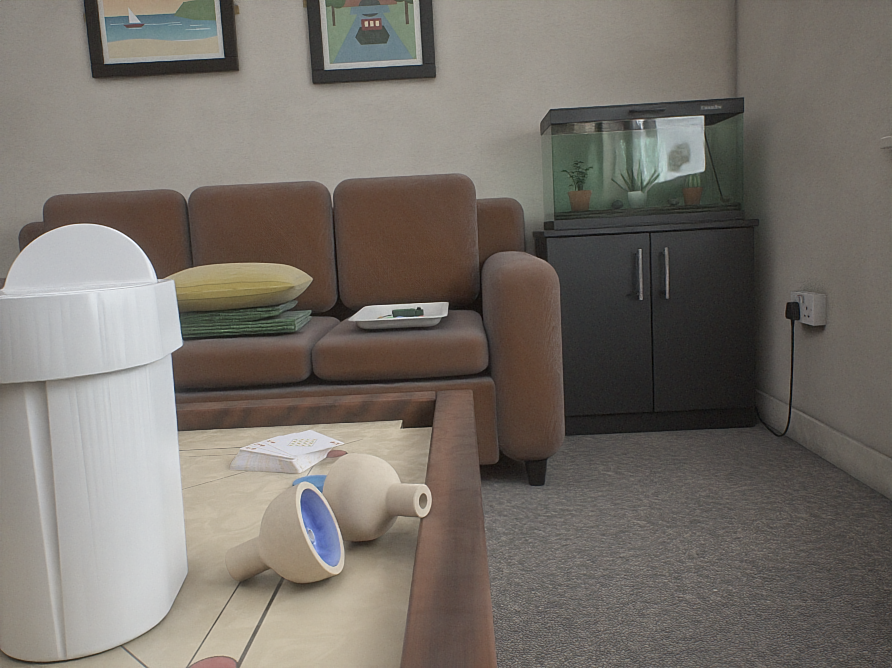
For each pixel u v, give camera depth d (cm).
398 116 280.3
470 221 249.0
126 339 47.0
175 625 50.9
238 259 248.9
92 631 47.4
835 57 205.4
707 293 249.9
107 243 55.2
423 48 274.8
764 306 260.8
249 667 45.4
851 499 188.3
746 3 264.2
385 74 276.1
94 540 47.0
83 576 46.8
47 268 54.3
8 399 44.9
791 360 229.8
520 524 182.8
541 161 281.4
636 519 182.2
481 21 275.9
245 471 84.4
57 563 46.4
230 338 209.0
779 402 249.4
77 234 55.1
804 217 227.7
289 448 86.3
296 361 202.2
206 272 204.9
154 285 50.4
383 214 246.7
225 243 248.7
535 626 135.7
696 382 253.4
